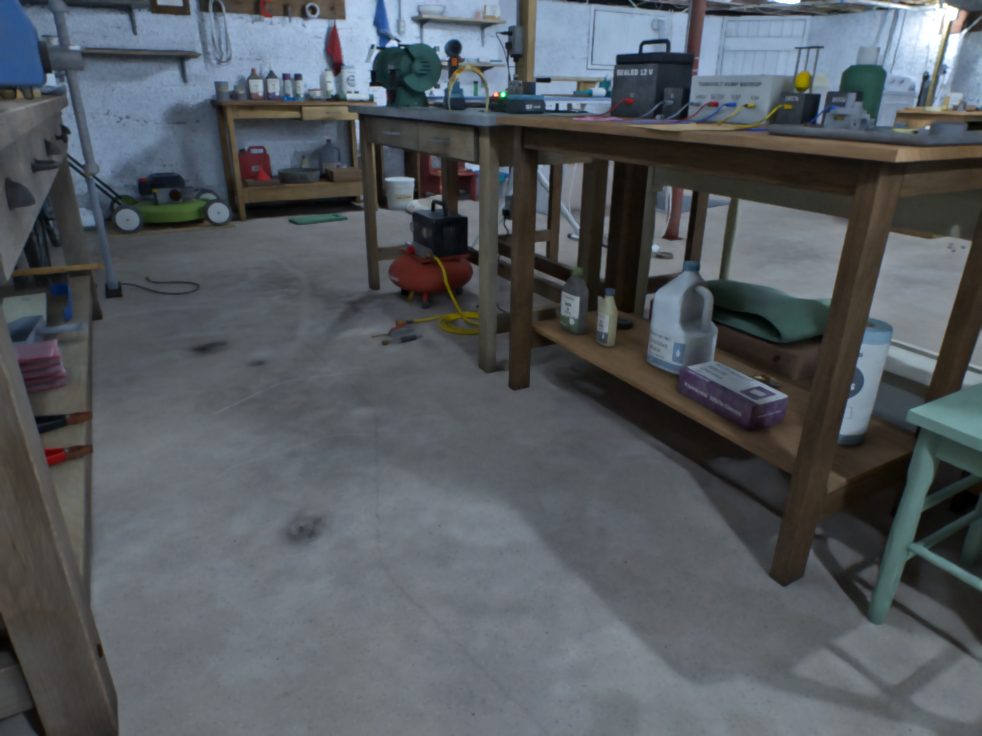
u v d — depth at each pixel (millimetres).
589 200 2277
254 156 5044
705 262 3853
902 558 1159
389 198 5359
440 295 3166
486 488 1637
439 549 1417
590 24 7296
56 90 2124
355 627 1208
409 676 1108
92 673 936
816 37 7919
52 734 938
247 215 5085
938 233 1517
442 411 2026
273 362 2370
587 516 1534
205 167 5103
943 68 6564
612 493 1623
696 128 1362
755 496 1618
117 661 1127
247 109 4615
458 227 2925
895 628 1219
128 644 1162
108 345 2505
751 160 1214
